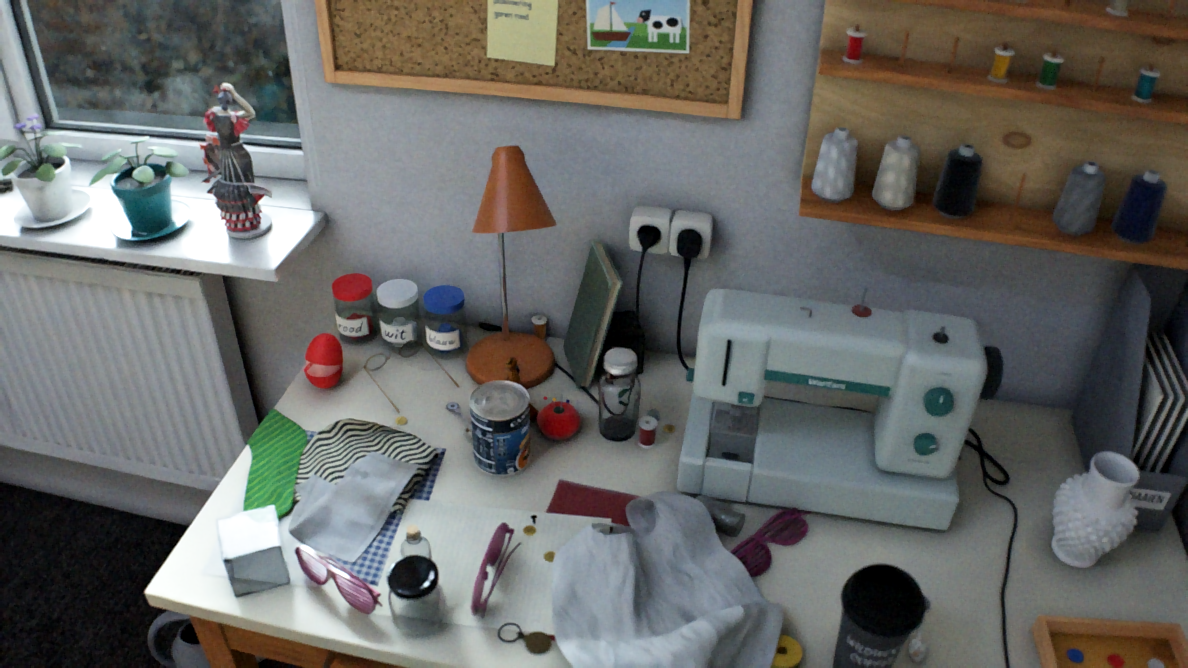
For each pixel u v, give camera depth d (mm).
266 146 1739
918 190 1372
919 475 1298
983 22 1210
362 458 1406
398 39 1414
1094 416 1420
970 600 1223
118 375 1876
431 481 1398
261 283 1776
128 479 2247
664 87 1372
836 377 1248
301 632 1174
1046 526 1331
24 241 1576
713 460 1335
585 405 1545
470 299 1692
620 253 1570
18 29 1699
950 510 1288
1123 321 1352
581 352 1566
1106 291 1412
